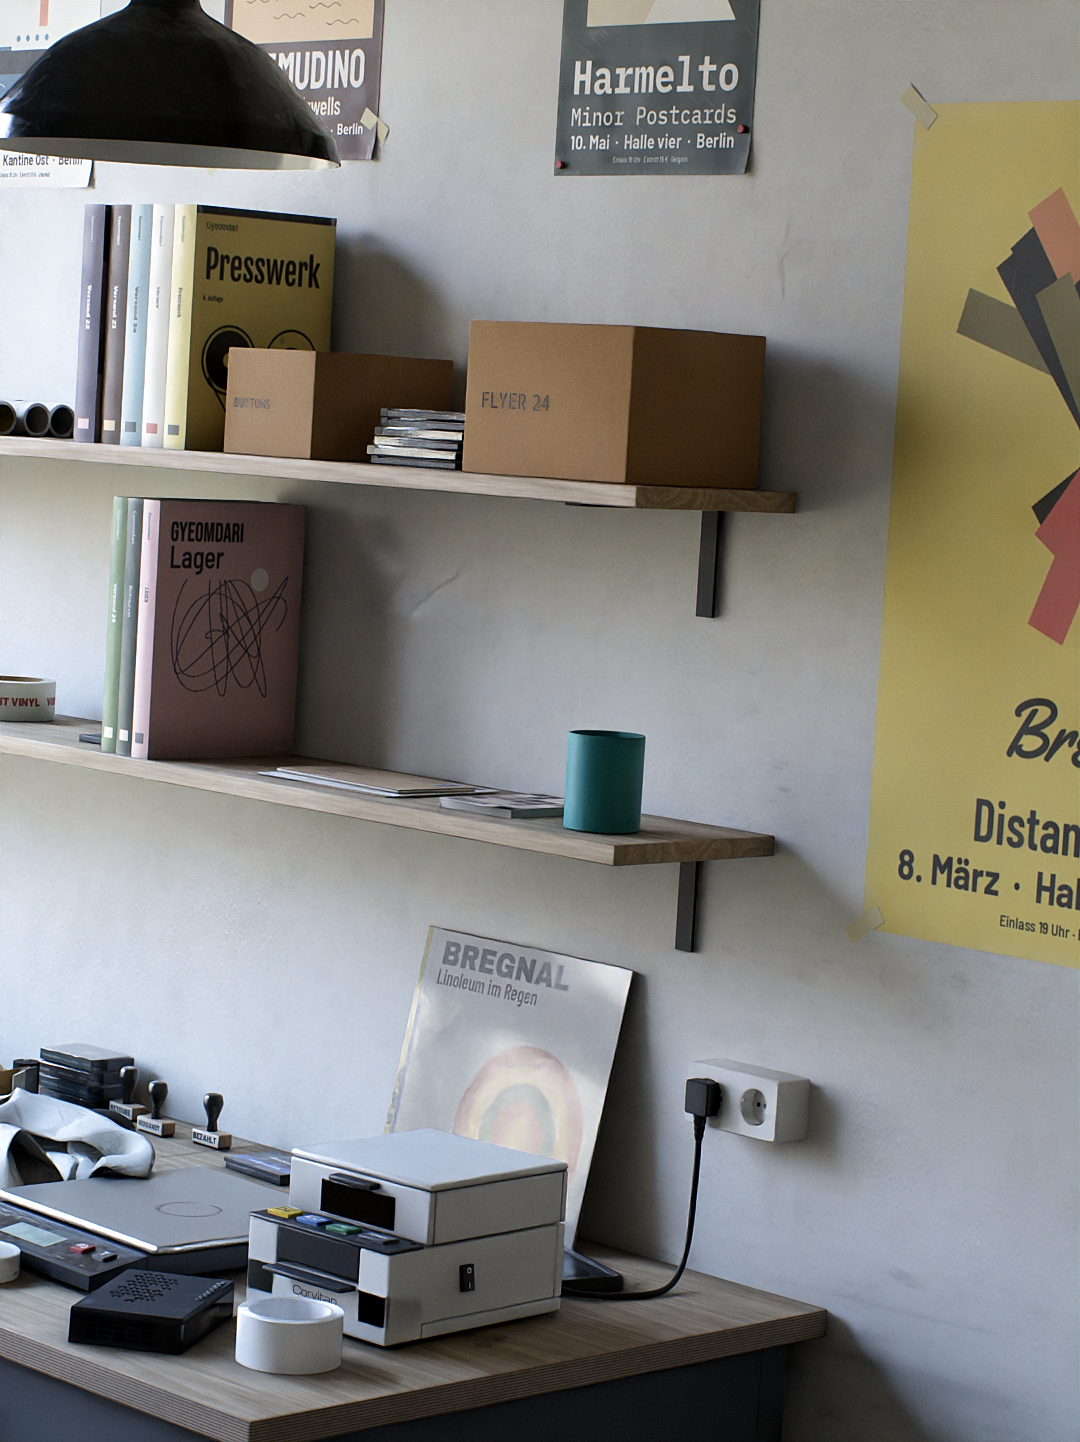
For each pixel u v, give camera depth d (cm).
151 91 358.6
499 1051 407.5
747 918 385.0
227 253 416.5
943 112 363.7
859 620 373.0
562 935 405.3
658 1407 364.3
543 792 407.1
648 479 368.2
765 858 383.0
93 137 356.6
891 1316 371.4
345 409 402.9
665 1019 393.9
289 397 402.9
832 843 376.1
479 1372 343.7
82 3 466.2
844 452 374.1
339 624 431.8
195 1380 335.1
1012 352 357.9
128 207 422.8
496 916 413.0
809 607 377.9
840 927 375.5
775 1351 375.8
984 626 361.0
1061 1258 355.4
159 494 456.3
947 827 364.9
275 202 439.1
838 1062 376.0
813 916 378.2
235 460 406.9
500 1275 359.9
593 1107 395.7
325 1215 361.7
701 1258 390.6
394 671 424.9
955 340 363.1
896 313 368.7
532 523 407.7
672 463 370.4
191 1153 434.7
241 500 438.1
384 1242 350.5
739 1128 379.7
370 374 404.6
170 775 416.3
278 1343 338.8
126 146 392.2
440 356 418.2
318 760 431.2
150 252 419.7
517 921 410.5
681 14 389.6
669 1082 393.7
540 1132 400.5
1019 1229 359.2
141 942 460.5
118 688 424.8
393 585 424.7
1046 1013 356.3
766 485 382.0
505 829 376.1
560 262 403.7
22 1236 375.8
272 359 405.1
